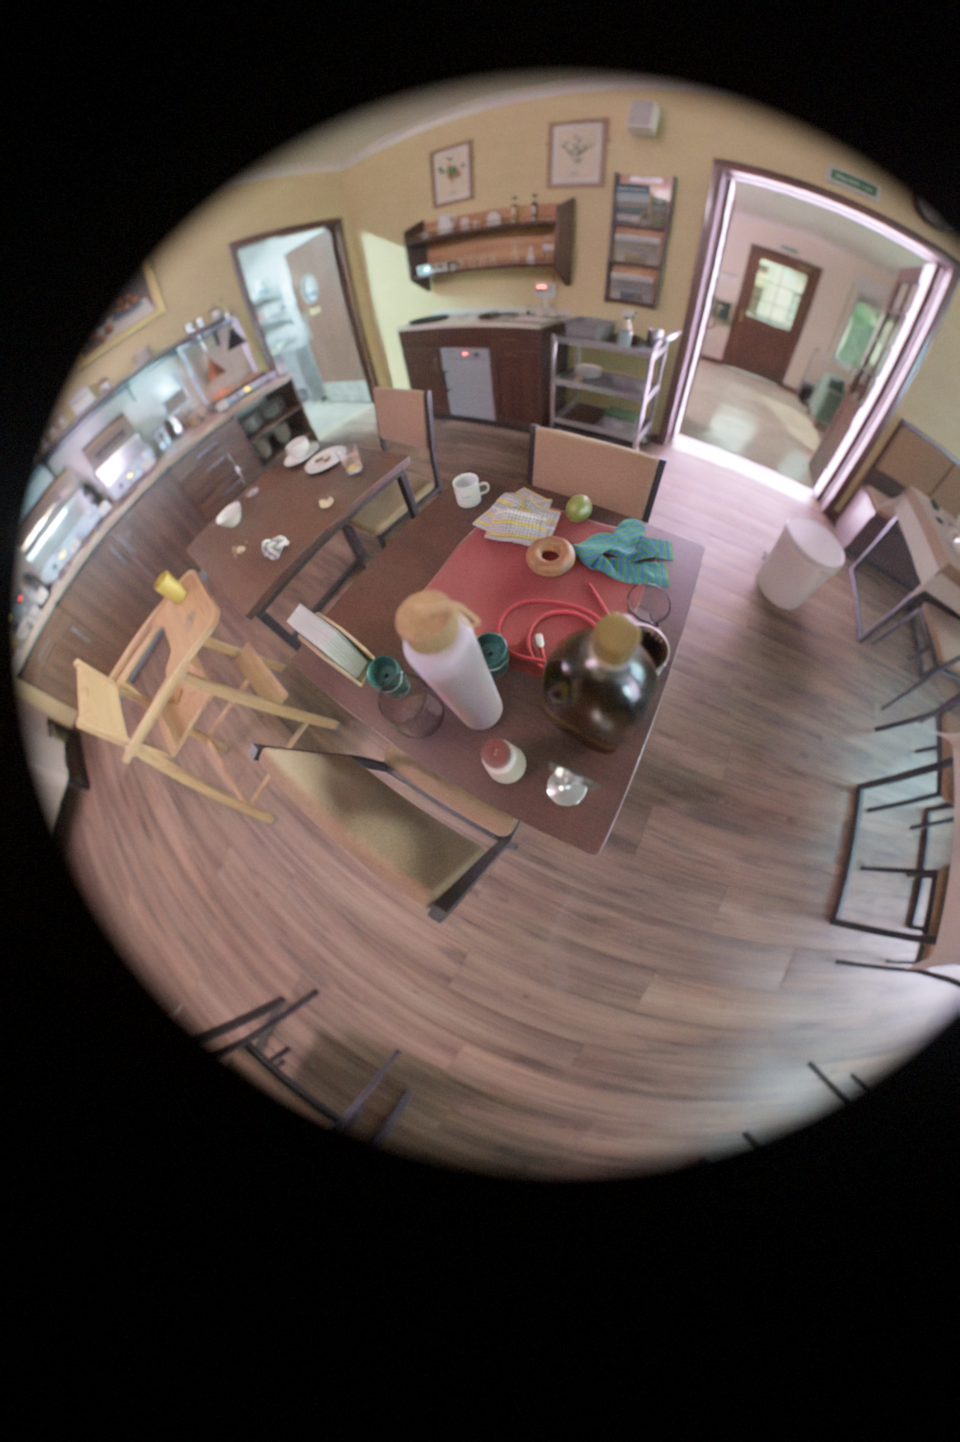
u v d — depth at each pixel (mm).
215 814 884
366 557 1680
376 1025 561
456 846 469
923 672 1369
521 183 1024
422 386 2316
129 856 581
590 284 1588
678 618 639
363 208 1196
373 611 622
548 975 761
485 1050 566
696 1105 378
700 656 1437
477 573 679
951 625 1045
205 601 644
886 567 1750
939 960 256
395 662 492
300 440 958
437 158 844
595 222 1193
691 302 1450
